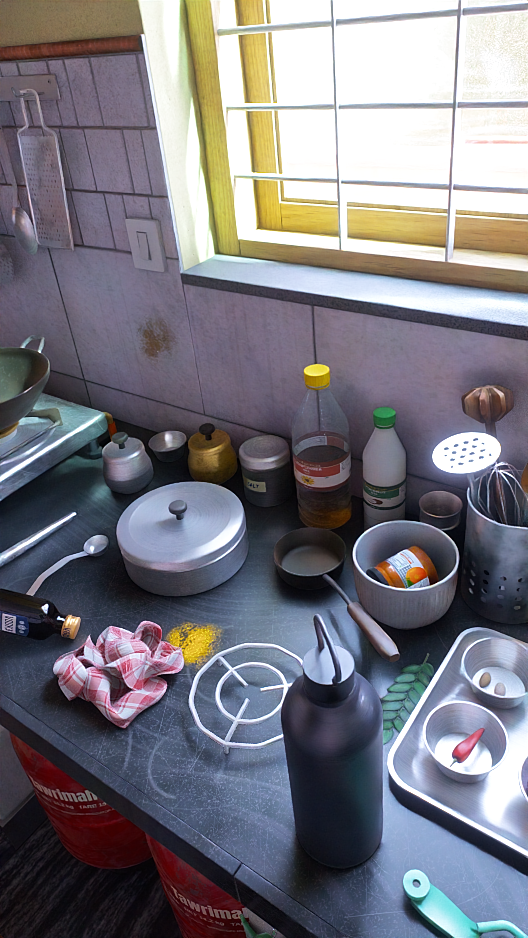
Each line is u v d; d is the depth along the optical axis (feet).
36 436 4.147
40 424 4.339
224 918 3.586
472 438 2.815
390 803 2.450
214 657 2.980
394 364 3.311
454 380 3.165
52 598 3.483
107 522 3.957
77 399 5.100
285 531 3.738
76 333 4.684
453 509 3.445
